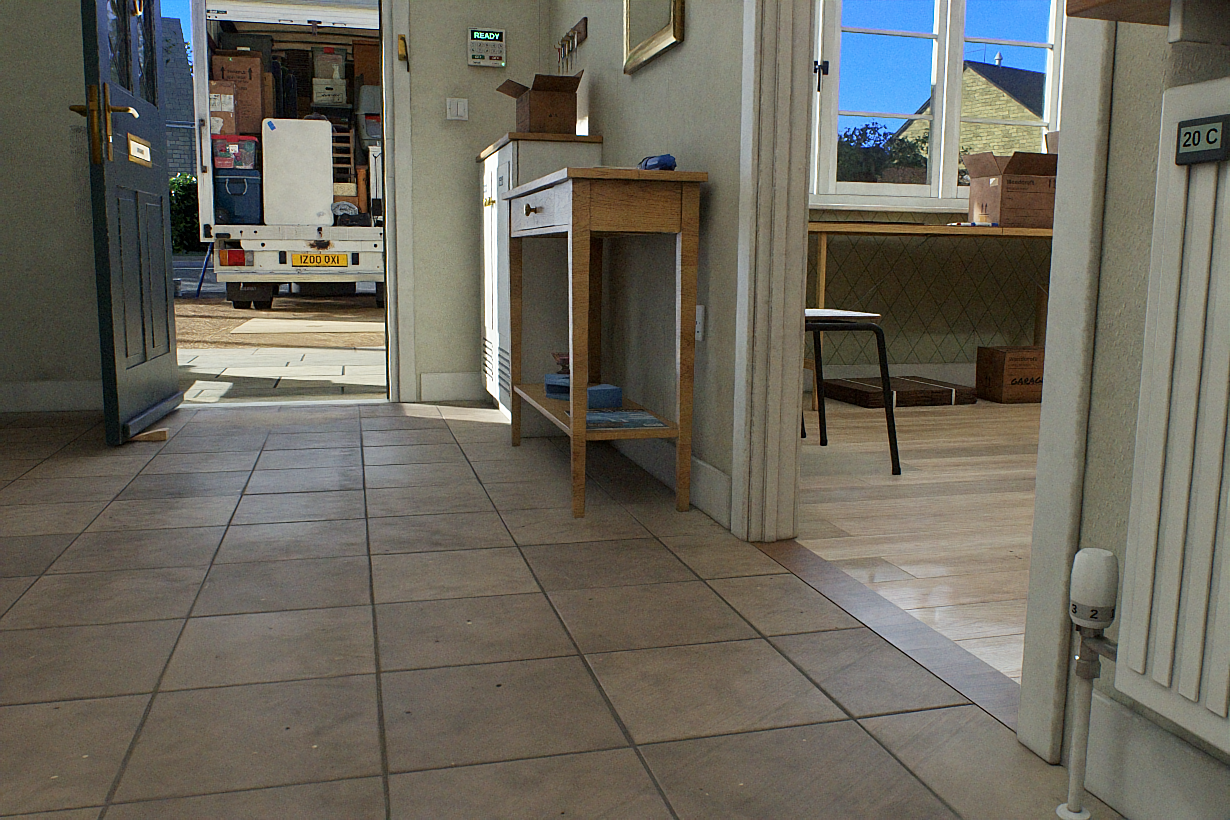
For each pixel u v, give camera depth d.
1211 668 0.905
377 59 11.589
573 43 3.660
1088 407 1.162
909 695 1.424
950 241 4.772
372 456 3.080
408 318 4.155
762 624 1.698
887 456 3.159
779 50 2.036
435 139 4.098
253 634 1.627
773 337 2.122
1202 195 0.901
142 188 3.463
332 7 9.765
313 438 3.371
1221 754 0.993
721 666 1.522
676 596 1.836
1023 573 1.984
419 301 4.174
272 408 4.024
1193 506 0.927
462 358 4.253
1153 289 0.967
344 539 2.182
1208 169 0.894
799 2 2.045
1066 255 1.171
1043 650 1.230
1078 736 1.095
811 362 4.113
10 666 1.483
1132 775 1.090
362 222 10.215
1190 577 0.927
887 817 1.111
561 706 1.382
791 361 2.153
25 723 1.305
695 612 1.754
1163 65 1.040
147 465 2.913
